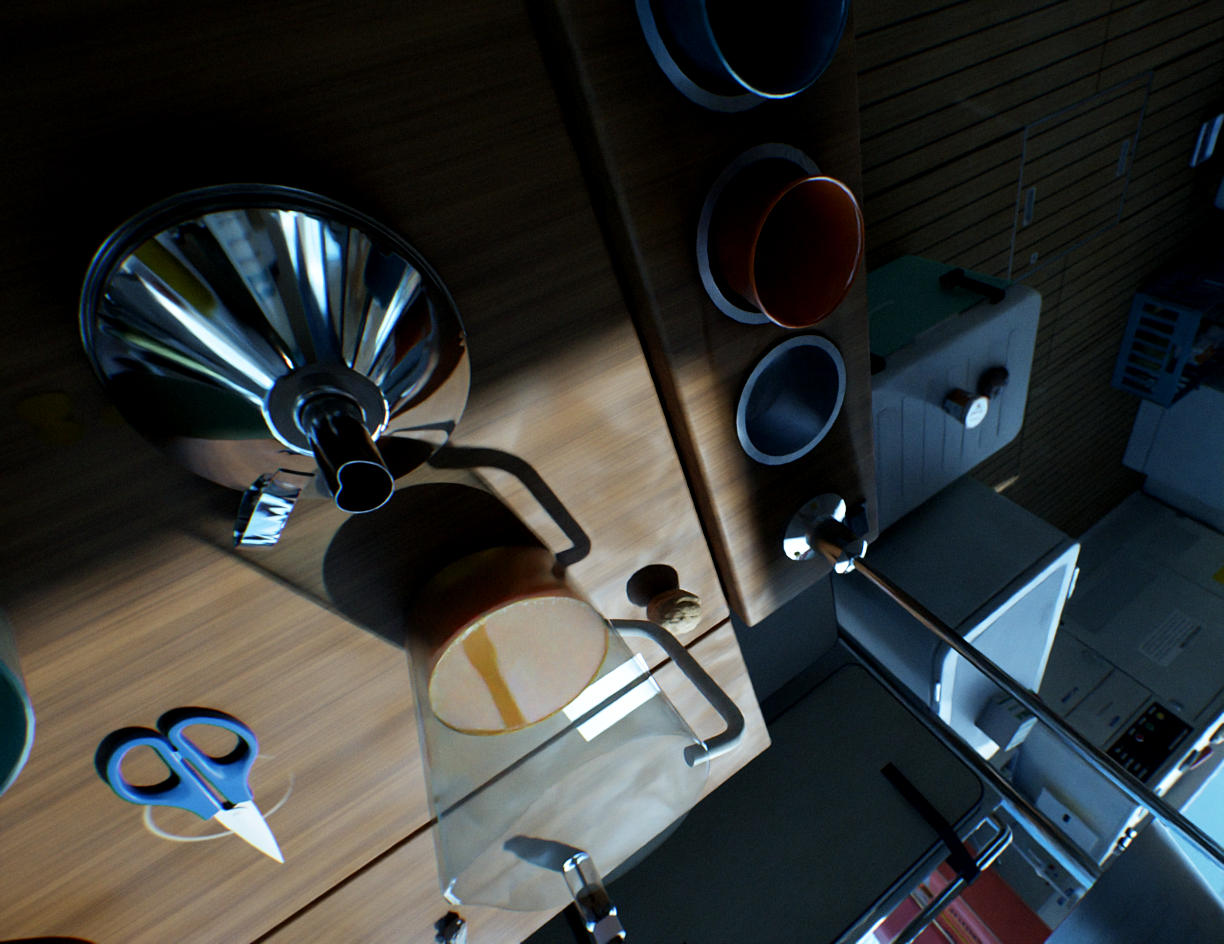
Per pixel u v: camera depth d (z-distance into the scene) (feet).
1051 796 9.116
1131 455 9.951
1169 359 7.905
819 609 3.871
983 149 4.818
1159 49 5.458
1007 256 5.665
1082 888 8.293
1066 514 9.860
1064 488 9.266
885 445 3.989
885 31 3.833
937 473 4.557
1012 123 4.861
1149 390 8.180
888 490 4.276
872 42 3.819
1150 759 8.235
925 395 3.971
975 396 3.982
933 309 4.148
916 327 4.017
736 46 1.034
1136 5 5.012
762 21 1.007
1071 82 5.018
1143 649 9.324
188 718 1.051
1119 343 7.909
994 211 5.254
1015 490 8.289
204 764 1.104
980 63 4.384
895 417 3.909
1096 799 8.556
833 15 0.918
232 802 1.172
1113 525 11.002
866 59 3.853
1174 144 6.355
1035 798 10.020
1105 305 7.198
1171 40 5.493
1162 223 7.021
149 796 1.080
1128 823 8.243
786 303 1.215
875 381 3.670
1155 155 6.252
